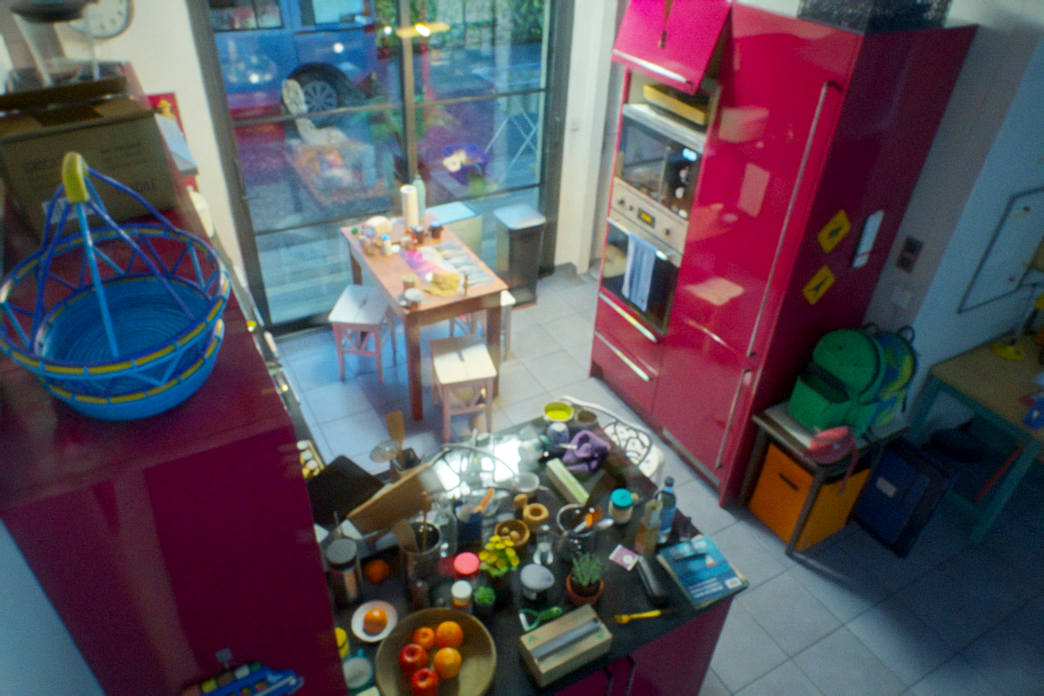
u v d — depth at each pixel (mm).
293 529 1130
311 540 1163
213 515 1033
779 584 3305
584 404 2899
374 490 2295
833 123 2506
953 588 3333
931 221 2965
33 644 854
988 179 2801
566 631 1967
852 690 2901
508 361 4606
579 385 4439
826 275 2984
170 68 3523
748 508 3678
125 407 980
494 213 4861
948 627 3161
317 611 1268
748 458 3535
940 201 2910
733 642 3051
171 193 1541
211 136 3785
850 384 2991
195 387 1056
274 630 1237
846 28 2374
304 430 2668
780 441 3165
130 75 2329
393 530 1977
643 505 2448
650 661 2207
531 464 2582
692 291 3407
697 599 2131
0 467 922
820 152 2584
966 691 2921
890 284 3206
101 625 1038
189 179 3839
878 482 3473
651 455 3343
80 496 908
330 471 2154
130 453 954
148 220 1502
